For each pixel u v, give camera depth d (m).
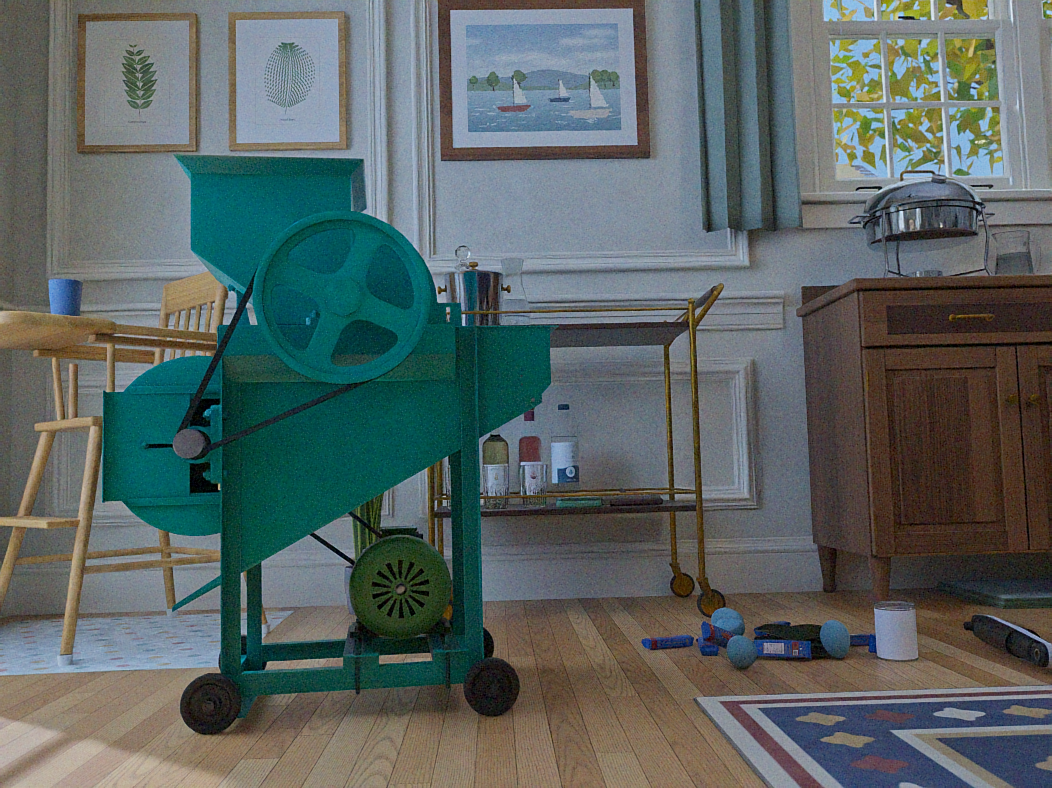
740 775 1.269
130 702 1.768
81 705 1.754
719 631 2.045
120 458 1.593
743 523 3.054
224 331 1.614
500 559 3.001
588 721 1.556
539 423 3.059
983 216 2.782
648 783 1.247
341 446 1.651
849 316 2.676
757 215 3.026
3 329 2.203
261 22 3.119
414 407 1.675
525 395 1.705
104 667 2.090
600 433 3.063
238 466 1.620
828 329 2.846
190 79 3.093
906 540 2.549
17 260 3.048
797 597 2.896
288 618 2.739
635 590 3.009
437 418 1.679
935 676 1.811
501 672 1.610
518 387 1.705
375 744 1.456
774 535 3.055
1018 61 3.246
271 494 1.627
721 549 3.024
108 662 2.145
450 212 3.104
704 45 3.102
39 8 3.114
